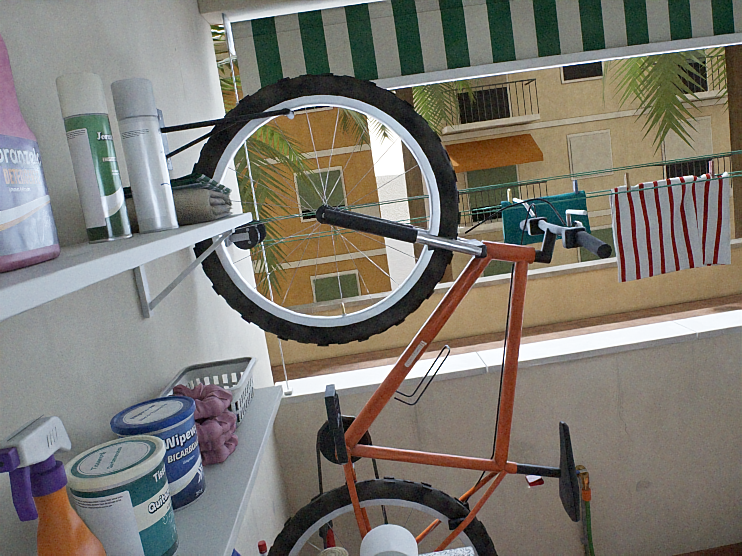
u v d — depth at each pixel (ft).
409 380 7.073
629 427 7.320
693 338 7.146
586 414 7.267
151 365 3.556
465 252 4.638
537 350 7.376
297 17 6.487
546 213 6.399
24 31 2.596
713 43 6.642
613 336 7.467
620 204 6.440
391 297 4.846
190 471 2.543
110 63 3.585
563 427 5.072
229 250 6.158
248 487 2.665
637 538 7.578
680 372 7.234
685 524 7.578
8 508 2.015
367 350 19.904
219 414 2.909
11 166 1.538
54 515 1.668
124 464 2.068
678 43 6.626
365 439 5.203
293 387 7.339
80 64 3.149
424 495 5.079
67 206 2.791
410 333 19.873
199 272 4.911
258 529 5.556
